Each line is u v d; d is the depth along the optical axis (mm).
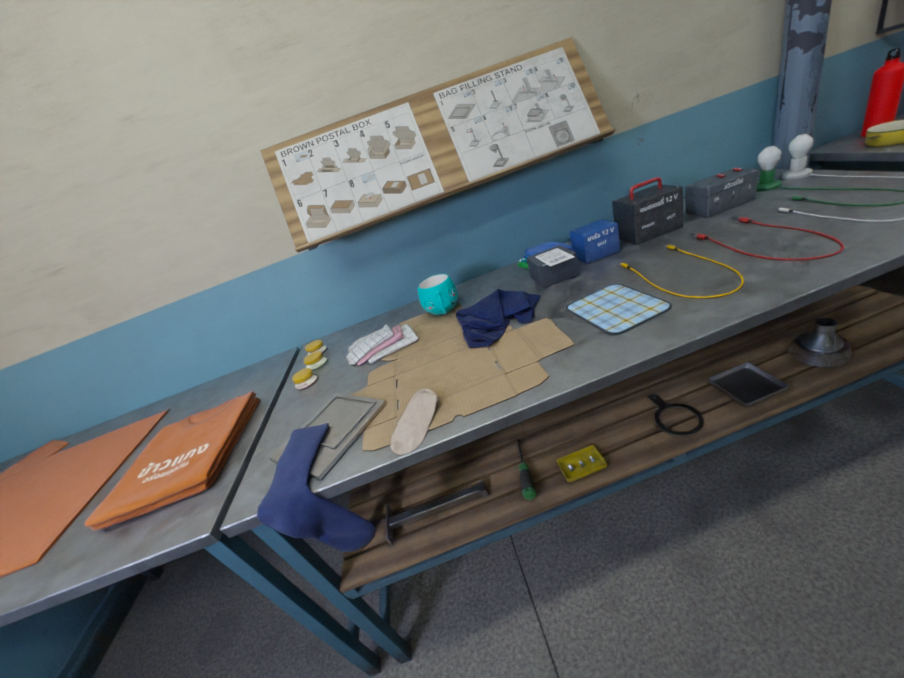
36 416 1236
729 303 724
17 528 842
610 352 713
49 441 1286
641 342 709
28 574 694
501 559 1212
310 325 1295
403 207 997
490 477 959
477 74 1036
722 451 1285
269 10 899
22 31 822
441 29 989
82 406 1254
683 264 918
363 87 1012
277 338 1292
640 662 889
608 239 1081
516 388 706
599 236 1071
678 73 1166
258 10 894
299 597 832
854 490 1051
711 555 1032
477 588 1158
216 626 1323
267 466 750
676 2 1073
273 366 1209
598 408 1044
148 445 916
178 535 656
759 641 852
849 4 1175
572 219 1319
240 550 718
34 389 1194
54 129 913
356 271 1242
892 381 1145
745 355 1036
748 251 872
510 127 1027
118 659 1328
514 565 1182
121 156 968
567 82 1037
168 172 1006
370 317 1329
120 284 1108
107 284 1100
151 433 1066
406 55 999
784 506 1076
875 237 756
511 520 837
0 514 927
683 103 1213
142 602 1518
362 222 993
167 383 1282
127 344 1192
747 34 1154
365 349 1024
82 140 935
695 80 1187
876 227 786
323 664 1107
